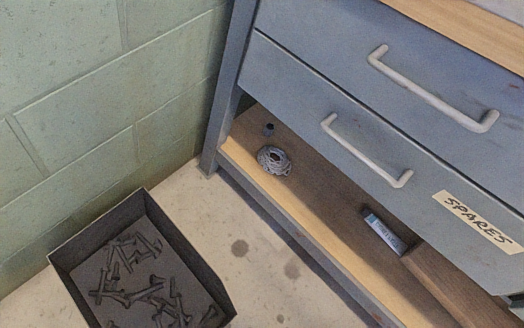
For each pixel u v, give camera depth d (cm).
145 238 102.0
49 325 92.6
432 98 38.8
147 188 113.6
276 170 98.3
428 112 44.1
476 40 35.0
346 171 61.7
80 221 95.4
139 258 98.0
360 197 96.7
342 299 98.8
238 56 71.6
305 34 52.9
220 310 93.0
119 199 103.6
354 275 84.5
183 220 110.8
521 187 40.2
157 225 104.7
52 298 96.4
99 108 65.4
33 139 58.6
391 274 84.9
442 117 43.0
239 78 72.5
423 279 82.8
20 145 57.4
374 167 50.9
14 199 67.2
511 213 42.7
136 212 102.8
